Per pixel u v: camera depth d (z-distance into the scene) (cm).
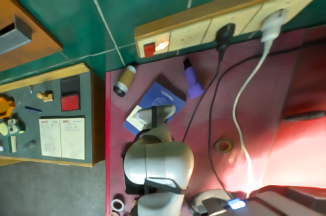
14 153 90.4
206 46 43.7
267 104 42.1
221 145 49.0
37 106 73.1
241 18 29.5
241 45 41.6
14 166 232.2
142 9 30.8
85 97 60.4
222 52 33.1
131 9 30.8
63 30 37.2
